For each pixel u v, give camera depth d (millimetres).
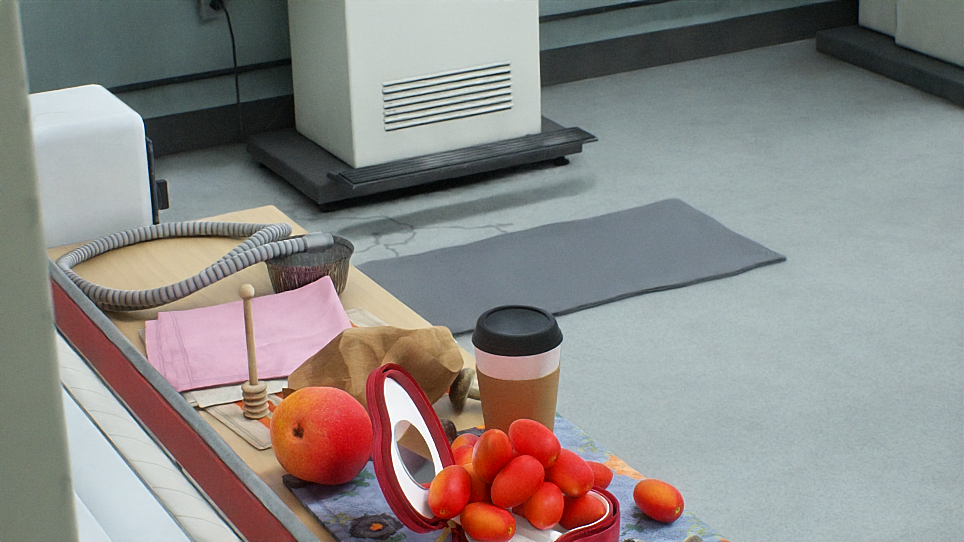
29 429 456
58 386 456
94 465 1383
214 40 5320
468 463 1508
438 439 1476
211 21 5300
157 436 1498
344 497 1524
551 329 1528
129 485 1352
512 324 1540
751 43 6086
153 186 2074
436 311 4314
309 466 1506
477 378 1552
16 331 447
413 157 5017
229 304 1848
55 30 5121
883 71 5779
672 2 5921
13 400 452
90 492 1352
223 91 5374
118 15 5183
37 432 457
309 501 1520
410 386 1468
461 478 1414
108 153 2036
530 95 5112
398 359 1610
